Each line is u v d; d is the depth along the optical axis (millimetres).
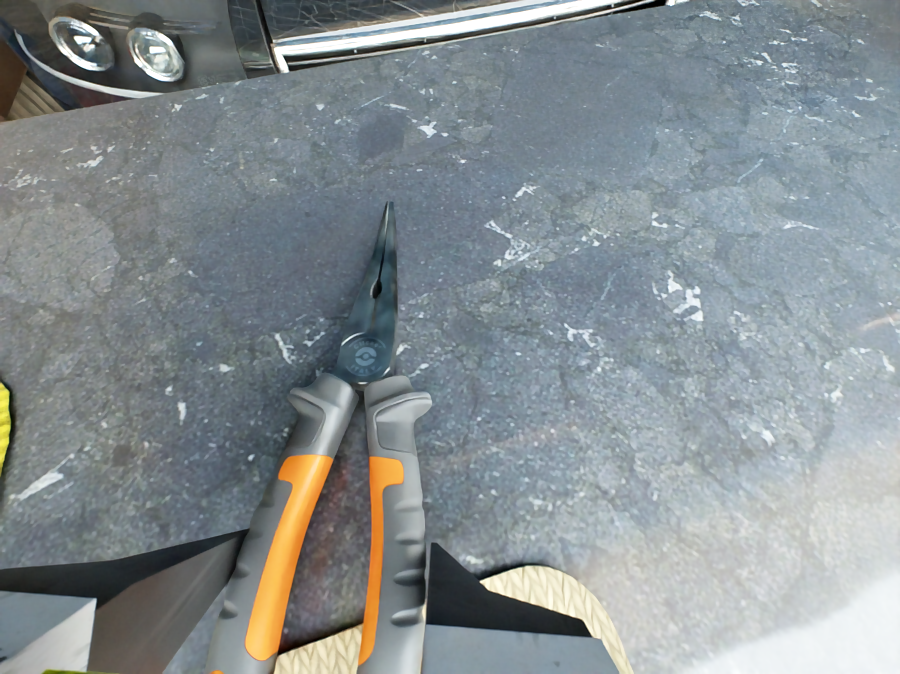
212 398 157
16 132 245
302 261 191
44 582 73
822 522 132
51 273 190
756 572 126
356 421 152
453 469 143
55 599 66
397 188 215
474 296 179
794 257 188
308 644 117
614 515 134
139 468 144
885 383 156
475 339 169
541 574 124
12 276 189
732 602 122
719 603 122
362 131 240
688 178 215
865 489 137
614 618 120
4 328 175
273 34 490
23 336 173
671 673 114
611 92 256
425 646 62
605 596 123
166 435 150
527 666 60
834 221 198
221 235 200
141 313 178
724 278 182
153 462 145
